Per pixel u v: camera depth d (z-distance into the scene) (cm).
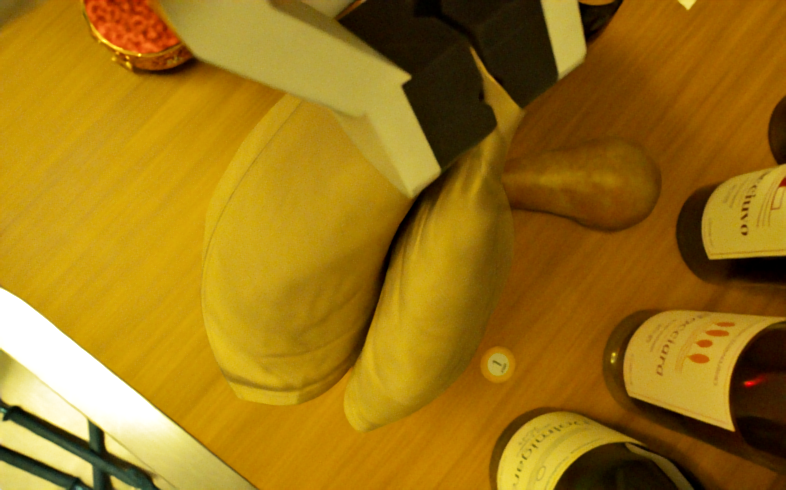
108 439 55.3
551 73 9.0
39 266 40.8
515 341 46.5
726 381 33.8
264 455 42.7
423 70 7.7
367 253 15.9
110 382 41.0
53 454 54.4
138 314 41.8
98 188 41.8
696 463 48.6
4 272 40.4
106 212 41.8
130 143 42.4
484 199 10.9
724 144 50.9
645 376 41.5
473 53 8.2
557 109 48.4
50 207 41.2
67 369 40.6
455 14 8.2
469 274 13.7
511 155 47.4
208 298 23.1
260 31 6.2
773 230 39.2
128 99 42.5
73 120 41.8
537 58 8.7
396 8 8.6
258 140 23.3
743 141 51.2
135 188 42.3
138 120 42.6
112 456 55.3
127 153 42.3
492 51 8.2
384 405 23.0
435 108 8.2
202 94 43.5
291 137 18.6
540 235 47.4
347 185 13.1
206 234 24.4
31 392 54.4
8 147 41.0
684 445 48.5
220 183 25.3
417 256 14.4
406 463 44.4
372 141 8.4
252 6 6.1
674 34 50.7
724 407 33.8
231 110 43.8
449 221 11.9
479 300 17.3
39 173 41.2
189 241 42.7
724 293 50.0
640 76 49.9
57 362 40.5
